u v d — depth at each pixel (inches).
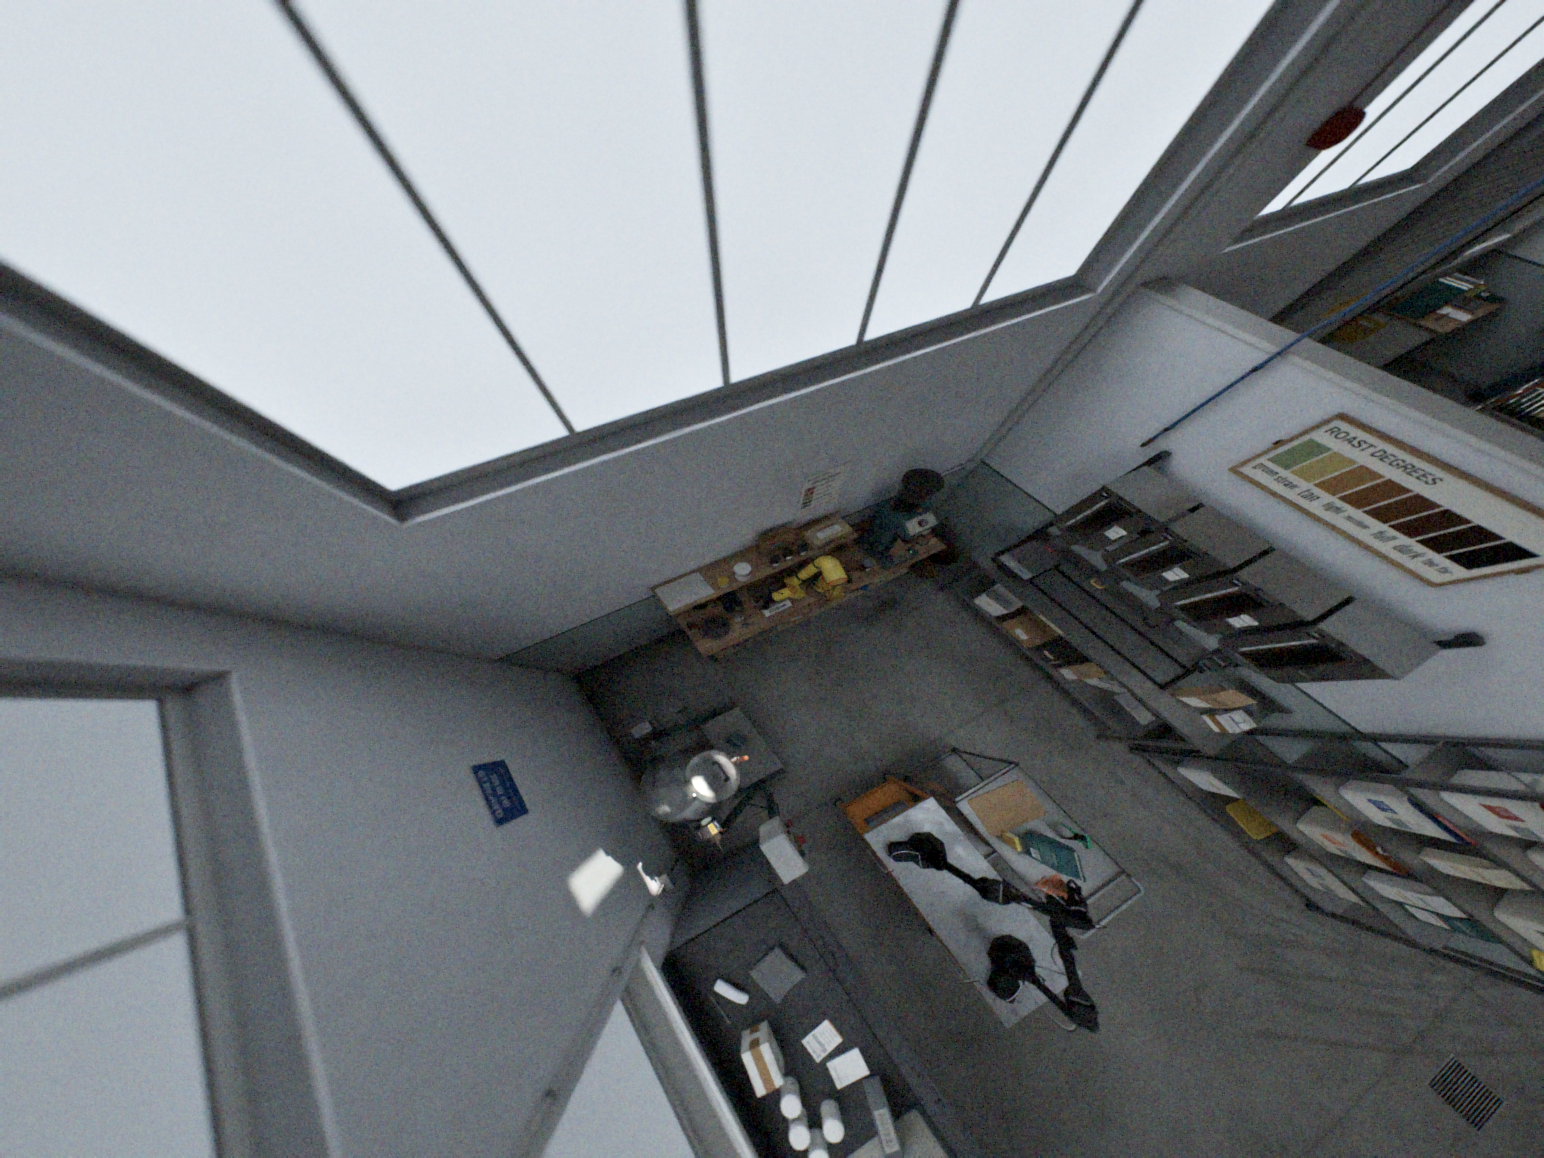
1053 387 87.88
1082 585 107.97
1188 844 106.78
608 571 74.91
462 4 20.88
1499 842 64.24
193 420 27.77
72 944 26.10
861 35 28.57
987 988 70.39
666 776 70.79
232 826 34.75
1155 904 101.07
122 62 18.48
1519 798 57.33
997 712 122.00
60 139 19.42
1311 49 40.97
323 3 19.30
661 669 128.00
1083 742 118.16
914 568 134.82
